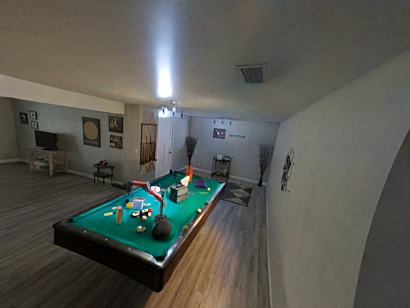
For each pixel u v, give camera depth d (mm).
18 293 2159
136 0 472
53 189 4496
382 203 590
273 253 2417
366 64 762
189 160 7167
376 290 637
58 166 5603
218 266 2561
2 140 6024
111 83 1731
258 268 2632
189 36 594
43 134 5291
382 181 590
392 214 588
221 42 609
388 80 696
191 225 2113
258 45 611
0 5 676
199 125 7002
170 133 5824
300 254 1246
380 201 591
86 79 1748
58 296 2103
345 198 768
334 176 899
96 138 4987
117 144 4728
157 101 2829
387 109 651
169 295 2122
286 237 1734
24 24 776
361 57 697
